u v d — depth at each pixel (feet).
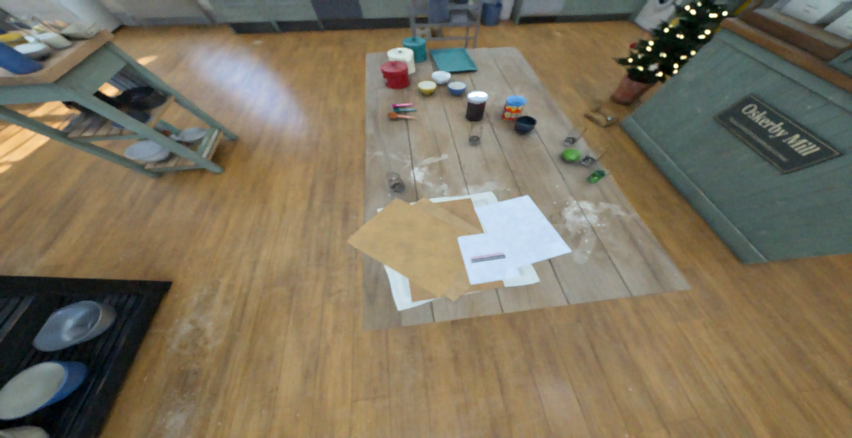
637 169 6.083
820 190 3.669
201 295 4.271
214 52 9.181
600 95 7.892
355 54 9.228
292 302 4.224
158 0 9.464
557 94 7.894
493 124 3.171
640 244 2.232
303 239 4.898
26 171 5.804
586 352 3.859
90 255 4.656
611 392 3.584
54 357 3.480
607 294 1.977
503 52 4.286
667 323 4.110
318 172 5.899
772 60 3.904
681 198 5.592
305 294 4.302
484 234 2.250
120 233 4.923
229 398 3.486
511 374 3.686
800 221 3.915
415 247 2.173
